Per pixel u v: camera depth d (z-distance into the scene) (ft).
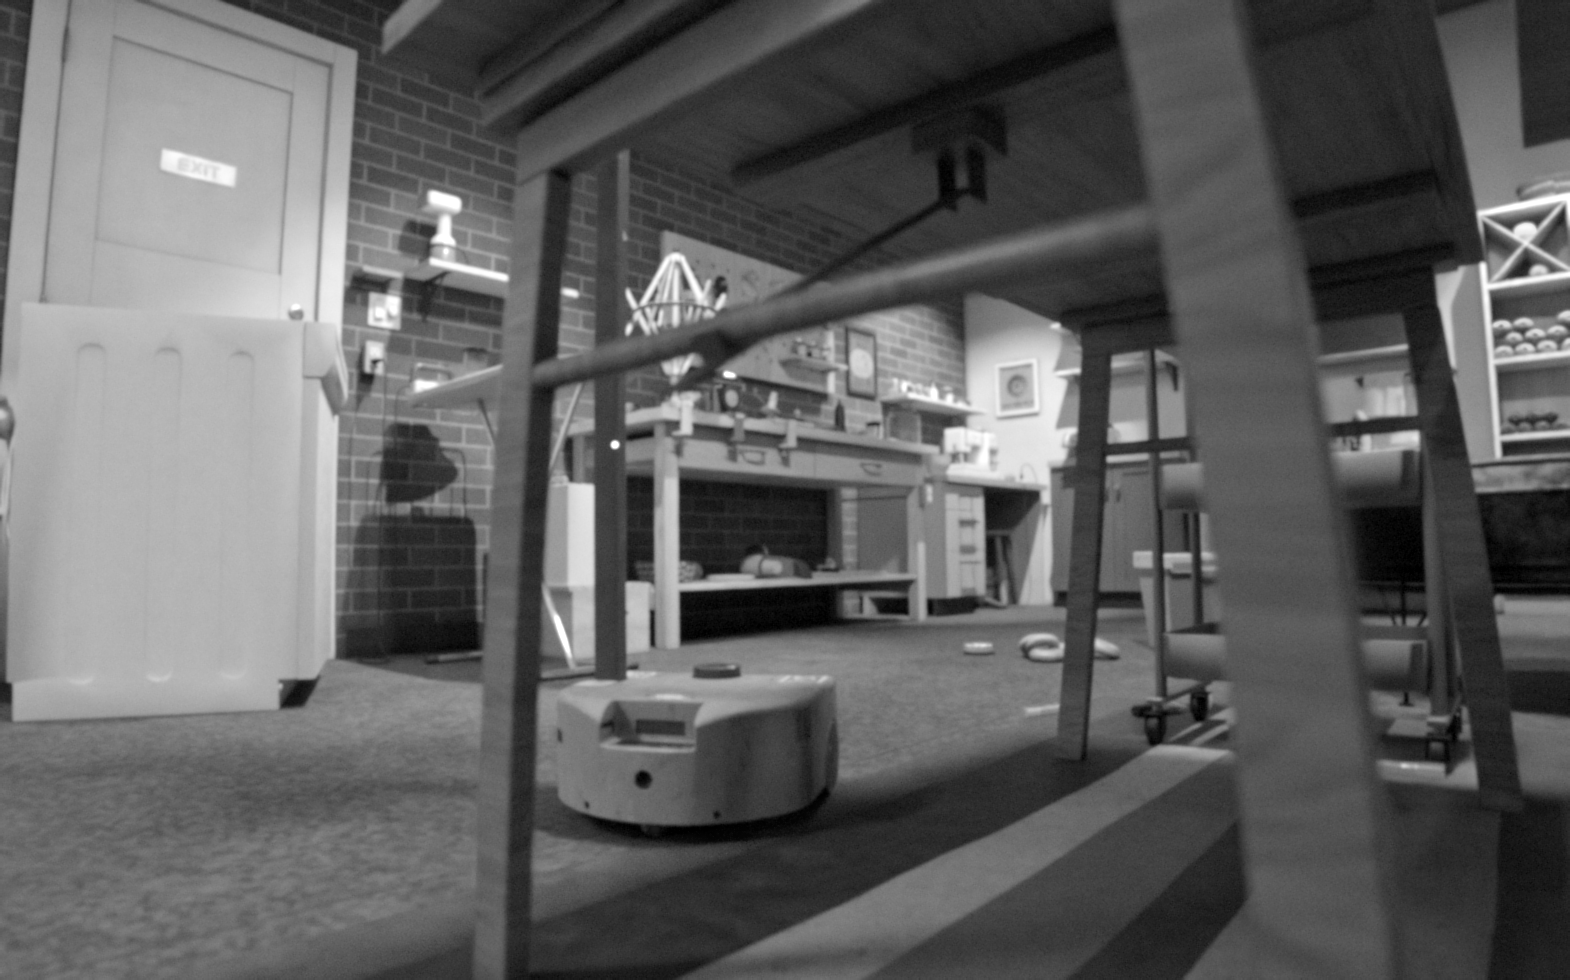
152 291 8.359
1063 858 3.117
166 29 8.497
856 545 16.551
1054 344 18.439
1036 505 18.286
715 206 14.310
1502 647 8.618
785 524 15.143
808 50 1.612
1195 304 1.098
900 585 14.870
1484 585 3.444
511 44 2.111
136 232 8.294
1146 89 1.146
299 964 2.277
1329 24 1.900
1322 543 0.990
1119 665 8.378
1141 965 2.256
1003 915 2.630
